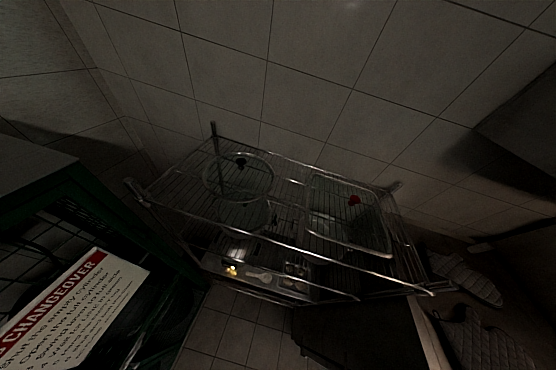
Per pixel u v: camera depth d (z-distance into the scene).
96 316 0.430
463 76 0.396
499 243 0.743
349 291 0.798
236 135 0.690
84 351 0.428
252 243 1.014
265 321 1.538
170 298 0.912
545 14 0.308
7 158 0.254
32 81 0.476
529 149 0.342
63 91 0.542
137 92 0.647
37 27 0.456
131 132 0.806
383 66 0.417
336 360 0.732
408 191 0.697
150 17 0.455
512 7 0.311
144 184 0.981
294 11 0.382
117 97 0.688
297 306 1.371
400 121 0.503
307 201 0.522
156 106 0.676
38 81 0.487
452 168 0.576
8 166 0.246
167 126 0.744
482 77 0.390
